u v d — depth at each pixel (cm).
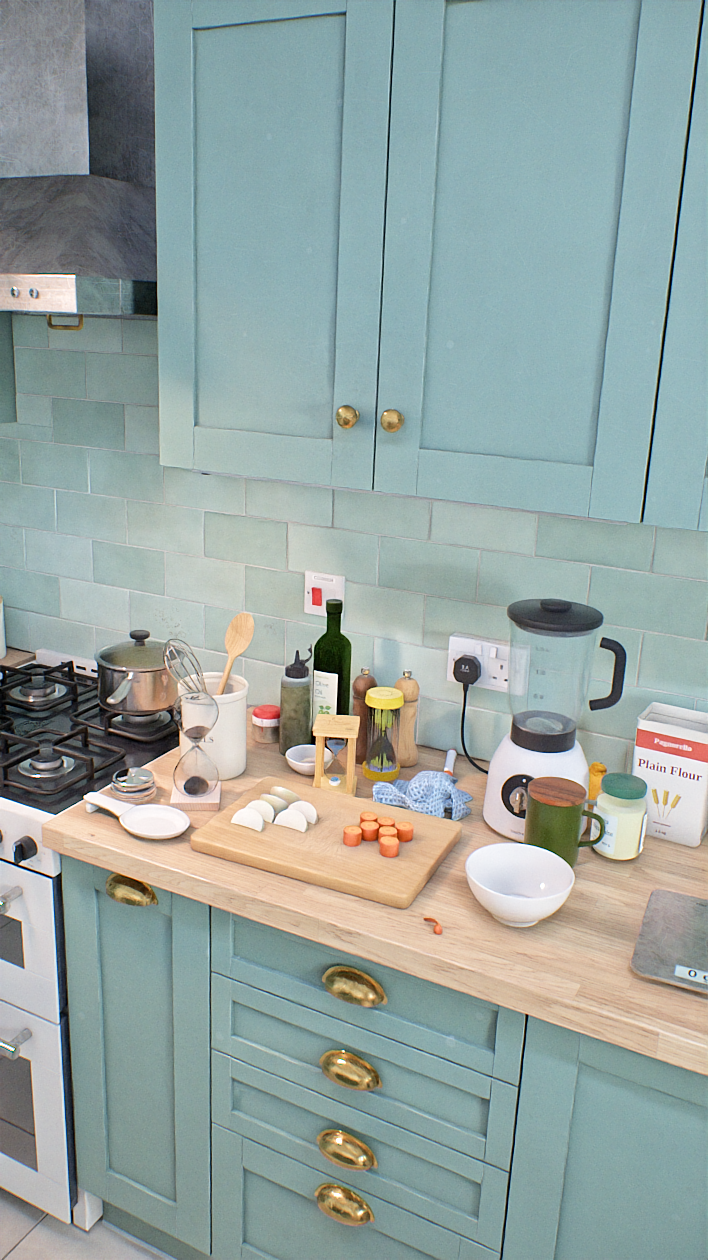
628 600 171.9
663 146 123.5
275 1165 161.2
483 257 137.7
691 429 129.8
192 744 177.8
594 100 126.6
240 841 154.8
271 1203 164.9
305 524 198.1
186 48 149.9
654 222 126.0
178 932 158.9
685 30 119.5
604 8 123.6
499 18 129.5
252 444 160.8
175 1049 165.6
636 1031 121.2
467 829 165.8
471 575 184.2
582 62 126.2
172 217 157.8
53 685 218.7
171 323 162.5
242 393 160.4
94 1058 175.8
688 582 166.6
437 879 150.6
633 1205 132.8
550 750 159.0
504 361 139.8
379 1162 151.8
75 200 166.4
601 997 125.4
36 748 182.1
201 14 147.5
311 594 199.9
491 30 130.3
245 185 151.6
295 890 146.3
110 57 171.9
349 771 173.7
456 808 167.2
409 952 134.0
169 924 160.5
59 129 172.8
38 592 235.7
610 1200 134.3
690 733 158.5
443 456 146.4
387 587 193.0
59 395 218.8
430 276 141.6
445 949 133.9
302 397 155.6
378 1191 152.2
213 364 161.6
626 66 124.0
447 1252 148.8
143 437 211.1
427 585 188.8
